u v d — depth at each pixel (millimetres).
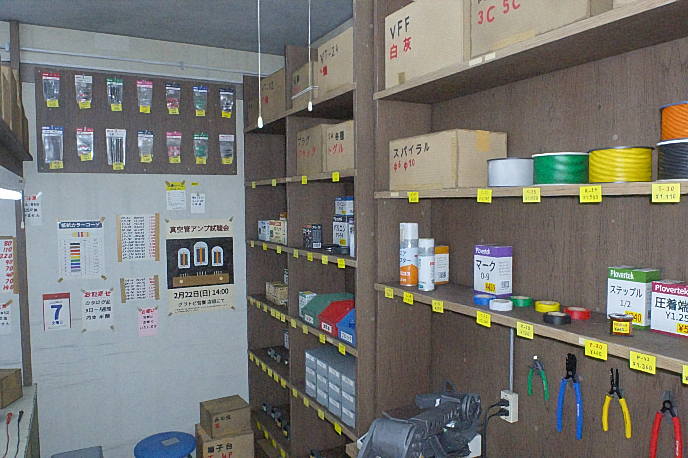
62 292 2532
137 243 2688
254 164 2943
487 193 1322
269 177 2989
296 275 2404
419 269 1668
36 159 2455
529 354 1519
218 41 2731
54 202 2499
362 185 1816
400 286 1746
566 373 1405
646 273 1122
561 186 1124
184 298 2814
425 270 1653
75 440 2585
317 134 2102
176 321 2800
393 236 1837
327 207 2465
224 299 2919
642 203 1202
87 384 2602
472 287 1713
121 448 2691
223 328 2925
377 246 1812
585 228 1340
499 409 1633
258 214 2967
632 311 1150
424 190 1558
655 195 940
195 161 2802
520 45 1211
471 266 1728
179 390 2822
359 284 1828
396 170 1718
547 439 1468
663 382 1169
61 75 2481
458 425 1299
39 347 2494
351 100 2004
